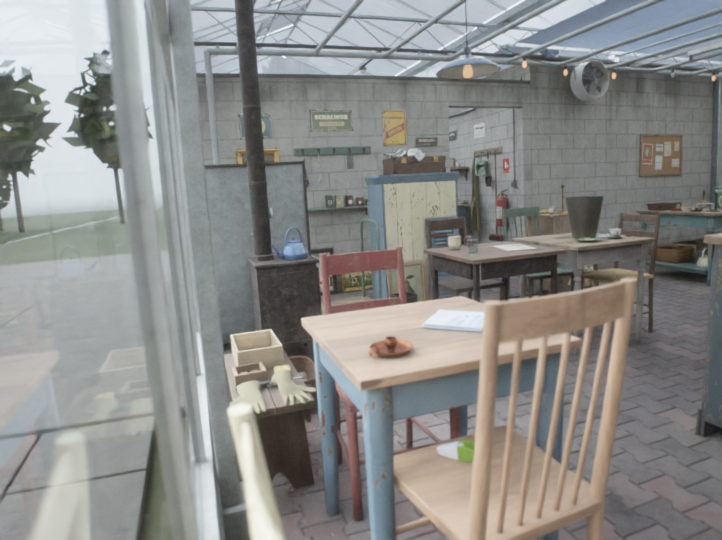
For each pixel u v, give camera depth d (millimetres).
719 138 7450
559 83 6447
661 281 5389
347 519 1763
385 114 5714
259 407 1745
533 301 866
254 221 3306
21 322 5124
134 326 4722
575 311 897
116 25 583
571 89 6524
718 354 2033
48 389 3163
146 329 643
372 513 1237
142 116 607
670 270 5977
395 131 5782
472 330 1438
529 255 2994
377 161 5770
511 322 860
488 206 7541
